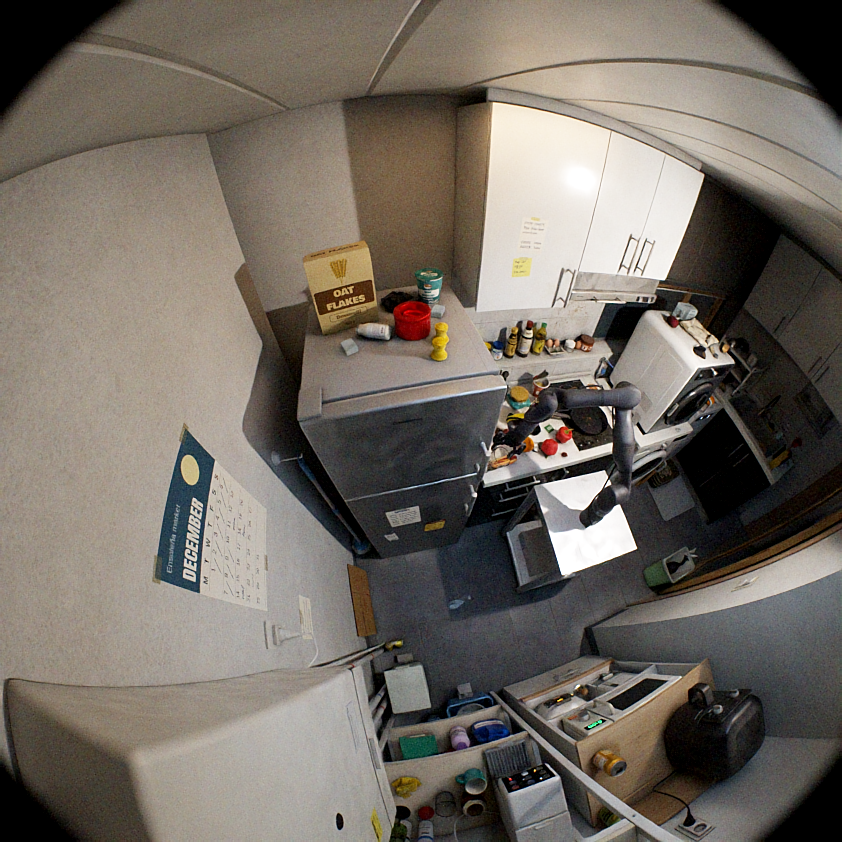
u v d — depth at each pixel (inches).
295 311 47.22
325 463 34.46
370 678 55.79
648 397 55.70
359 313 35.25
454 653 64.51
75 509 8.21
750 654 18.00
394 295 38.29
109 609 8.48
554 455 57.24
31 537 5.27
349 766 11.61
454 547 80.90
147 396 15.20
